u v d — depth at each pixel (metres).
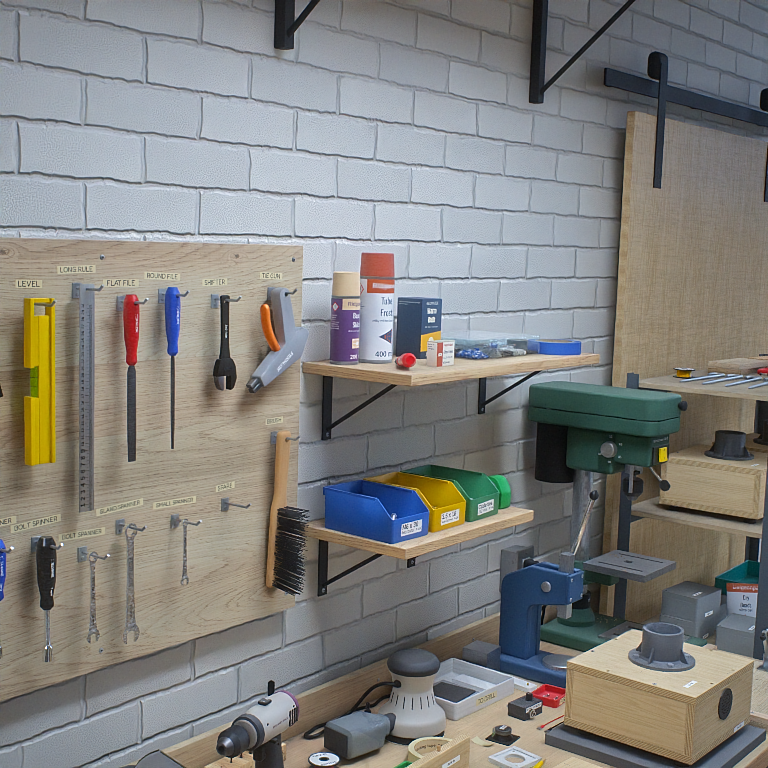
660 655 2.127
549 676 2.441
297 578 2.052
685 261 3.209
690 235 3.217
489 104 2.525
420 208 2.371
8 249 1.602
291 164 2.067
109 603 1.802
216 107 1.916
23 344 1.636
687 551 3.419
